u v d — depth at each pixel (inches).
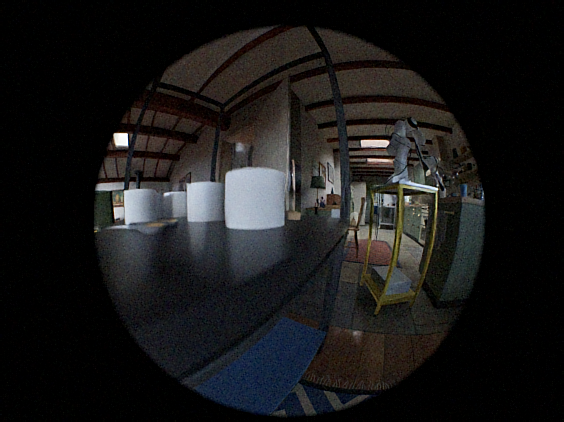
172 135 80.76
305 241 5.72
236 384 7.64
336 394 8.92
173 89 15.44
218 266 3.07
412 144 82.11
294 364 11.99
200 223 10.33
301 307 36.17
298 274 4.55
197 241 5.07
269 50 24.63
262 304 2.94
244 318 2.41
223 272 2.80
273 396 6.65
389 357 13.55
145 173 126.97
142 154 89.82
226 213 8.93
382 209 228.52
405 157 27.14
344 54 23.50
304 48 23.65
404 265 55.23
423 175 86.38
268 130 44.62
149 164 118.02
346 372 13.52
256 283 2.74
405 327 19.89
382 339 19.27
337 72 35.45
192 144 113.50
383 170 187.69
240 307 2.33
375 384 8.56
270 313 4.27
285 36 17.46
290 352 14.22
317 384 11.86
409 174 146.68
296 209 64.79
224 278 2.55
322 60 29.50
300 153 64.83
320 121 84.16
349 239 117.52
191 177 113.40
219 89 44.31
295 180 14.86
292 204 14.98
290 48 23.95
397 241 24.95
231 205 8.39
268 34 15.01
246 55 25.76
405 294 26.89
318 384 11.83
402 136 27.12
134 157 82.13
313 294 42.73
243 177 7.92
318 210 71.40
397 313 26.08
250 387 7.61
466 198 13.94
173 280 2.05
